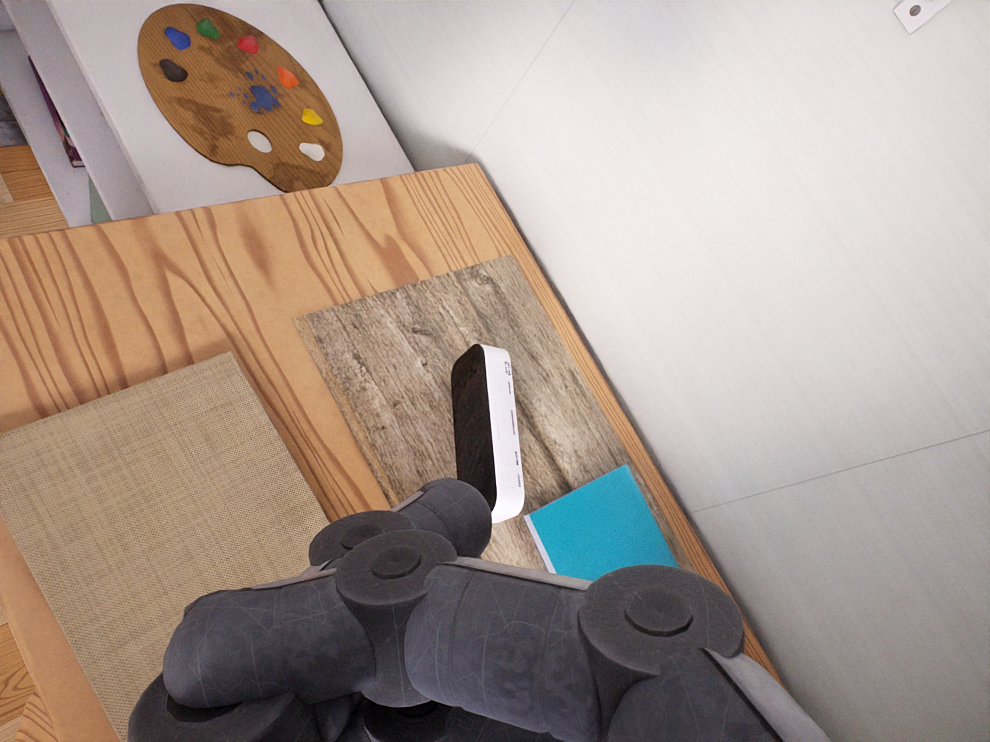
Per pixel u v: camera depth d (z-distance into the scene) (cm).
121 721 39.2
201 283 54.5
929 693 59.3
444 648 7.2
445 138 83.6
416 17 80.0
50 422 43.5
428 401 60.9
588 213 70.1
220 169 73.3
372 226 65.9
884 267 50.0
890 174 47.6
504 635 7.0
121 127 69.3
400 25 82.8
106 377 47.9
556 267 76.5
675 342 67.2
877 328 51.9
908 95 45.2
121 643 40.7
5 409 44.0
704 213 59.8
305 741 7.7
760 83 52.3
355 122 86.5
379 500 54.7
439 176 73.6
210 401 49.3
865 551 59.2
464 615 7.2
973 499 50.9
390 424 57.9
